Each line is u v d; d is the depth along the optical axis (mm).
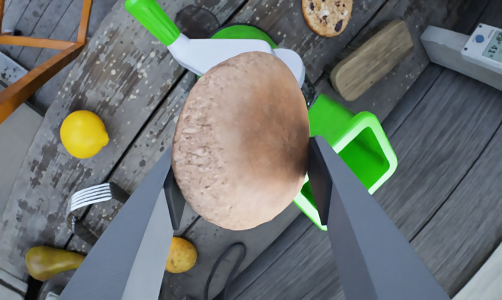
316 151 112
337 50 456
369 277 60
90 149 352
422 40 482
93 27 1070
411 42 433
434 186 430
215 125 92
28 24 964
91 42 350
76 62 354
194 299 593
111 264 64
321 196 102
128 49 370
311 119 238
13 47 976
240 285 630
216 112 91
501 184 338
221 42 278
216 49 276
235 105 93
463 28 522
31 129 915
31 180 396
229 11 388
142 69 387
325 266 506
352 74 427
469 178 386
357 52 422
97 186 426
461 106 455
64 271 482
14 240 424
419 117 519
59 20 1009
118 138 416
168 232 96
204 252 550
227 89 93
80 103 378
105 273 61
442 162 439
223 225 106
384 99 522
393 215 462
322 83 473
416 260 61
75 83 365
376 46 419
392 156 218
